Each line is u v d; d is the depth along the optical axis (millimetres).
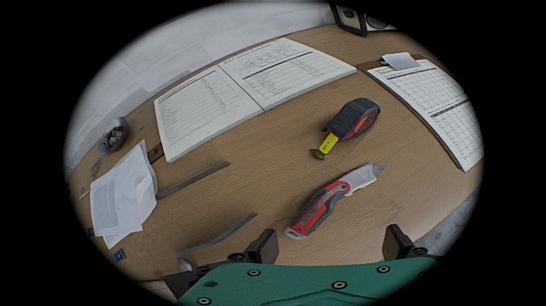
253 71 397
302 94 346
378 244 210
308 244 237
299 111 331
